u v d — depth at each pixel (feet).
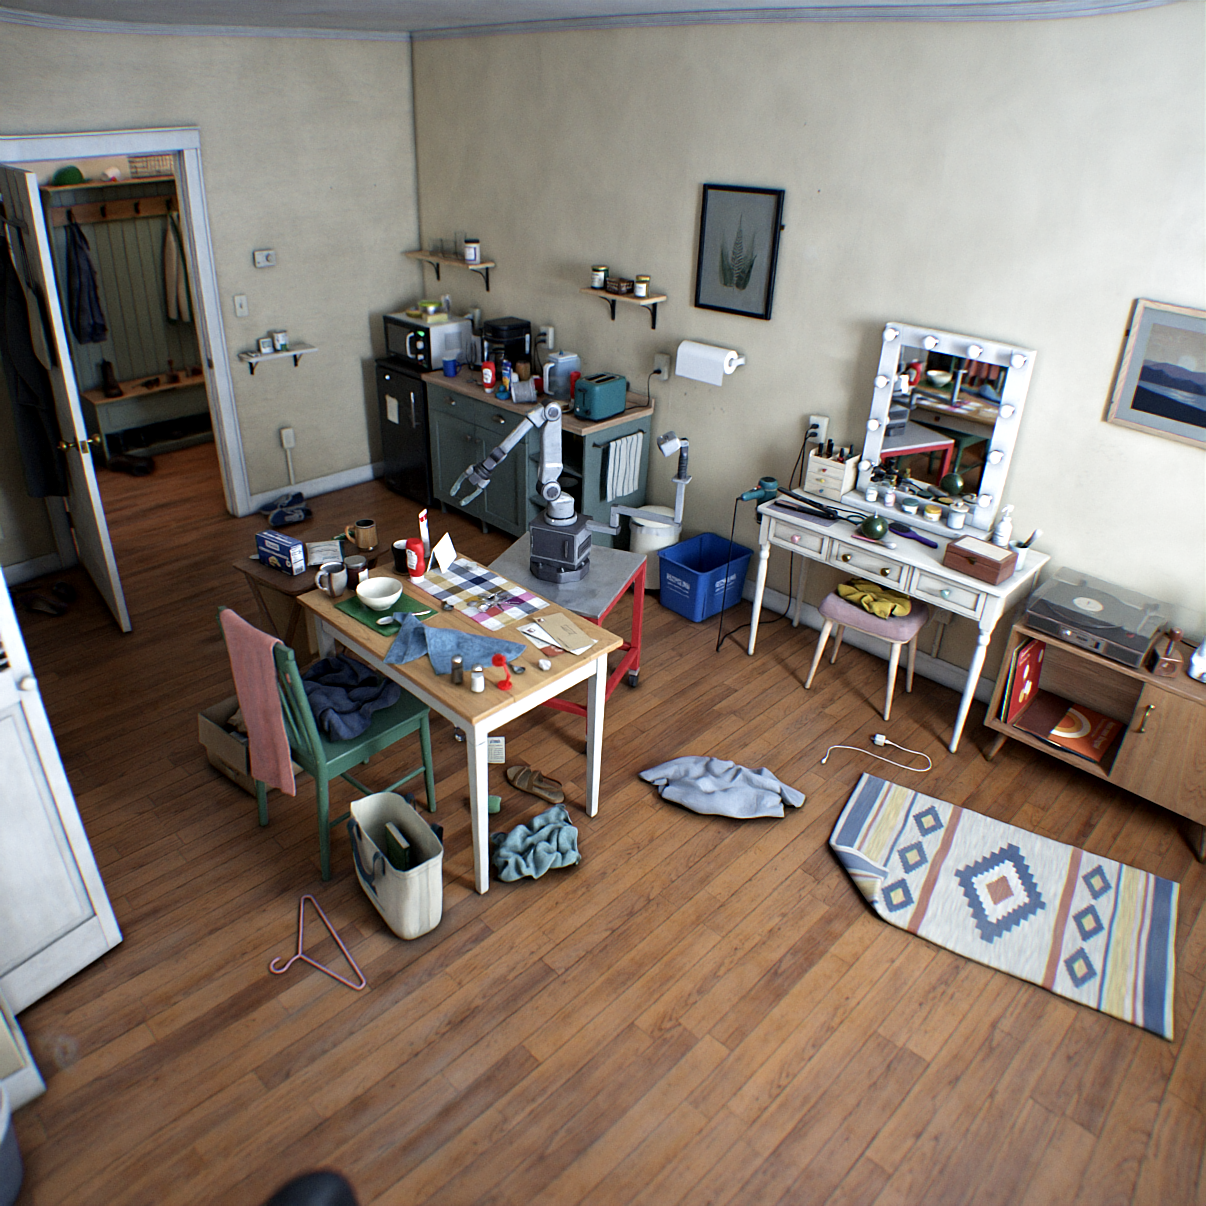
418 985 8.359
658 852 9.920
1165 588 10.375
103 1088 7.257
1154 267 9.376
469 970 8.521
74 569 15.570
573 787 10.828
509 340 16.109
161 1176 6.647
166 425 20.987
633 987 8.390
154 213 19.541
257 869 9.583
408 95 17.033
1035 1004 8.186
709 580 14.021
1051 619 10.139
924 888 9.485
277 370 17.177
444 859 9.767
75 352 19.312
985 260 10.697
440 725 11.858
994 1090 7.414
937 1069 7.616
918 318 11.539
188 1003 8.073
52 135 12.966
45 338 11.750
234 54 14.491
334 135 16.297
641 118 13.578
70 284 18.877
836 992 8.361
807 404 13.122
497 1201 6.606
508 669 8.736
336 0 11.271
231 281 15.940
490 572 10.548
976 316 11.002
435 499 18.182
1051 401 10.682
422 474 17.878
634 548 15.019
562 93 14.504
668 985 8.416
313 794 10.643
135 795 10.544
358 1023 7.981
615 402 14.491
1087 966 8.528
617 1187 6.724
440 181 17.346
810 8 10.985
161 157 19.340
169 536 16.799
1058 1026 7.961
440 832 8.851
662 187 13.720
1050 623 10.153
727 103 12.467
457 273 17.868
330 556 11.149
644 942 8.850
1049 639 10.216
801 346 12.889
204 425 21.818
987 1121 7.164
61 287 18.614
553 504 10.784
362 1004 8.159
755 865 9.781
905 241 11.331
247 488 17.512
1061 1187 6.713
